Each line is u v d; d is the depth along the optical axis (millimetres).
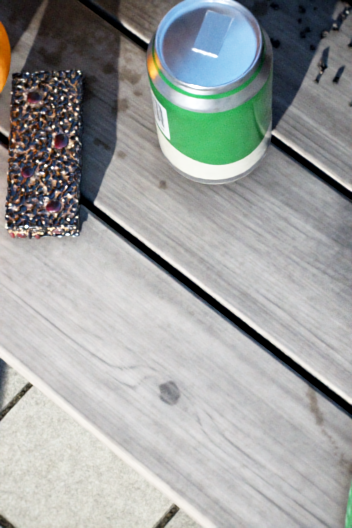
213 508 745
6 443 1694
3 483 1678
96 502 1663
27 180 801
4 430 1700
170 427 762
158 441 759
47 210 795
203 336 779
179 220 804
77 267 797
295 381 766
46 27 854
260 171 812
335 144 815
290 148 820
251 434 758
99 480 1672
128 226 805
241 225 801
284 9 848
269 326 779
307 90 828
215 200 807
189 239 800
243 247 796
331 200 803
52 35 852
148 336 781
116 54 844
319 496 744
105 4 857
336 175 808
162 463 755
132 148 822
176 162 787
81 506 1663
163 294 789
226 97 704
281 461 751
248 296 786
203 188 810
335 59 834
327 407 760
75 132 809
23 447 1691
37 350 782
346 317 778
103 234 804
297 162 813
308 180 808
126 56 844
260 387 766
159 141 796
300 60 835
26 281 796
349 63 832
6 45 798
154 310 786
